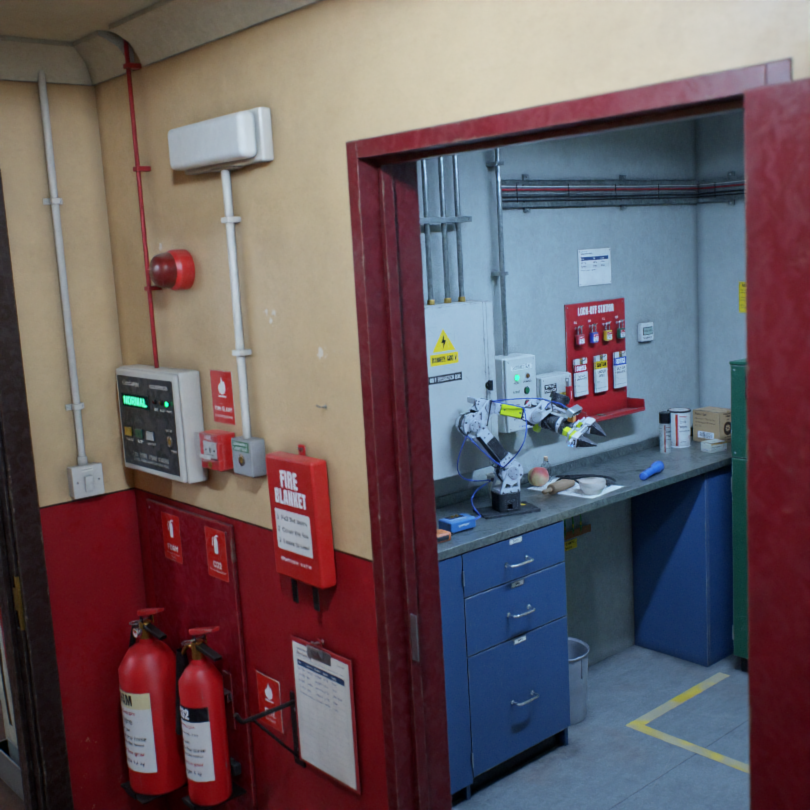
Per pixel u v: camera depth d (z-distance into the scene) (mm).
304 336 2154
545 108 1574
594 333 4146
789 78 1274
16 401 2637
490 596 3328
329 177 2012
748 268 1293
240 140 2103
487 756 3377
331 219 2026
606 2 1465
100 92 2707
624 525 4442
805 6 1248
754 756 1388
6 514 2669
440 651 2184
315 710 2308
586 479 3802
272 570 2387
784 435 1277
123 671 2661
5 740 3720
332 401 2111
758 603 1348
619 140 4218
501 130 1649
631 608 4522
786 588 1305
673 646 4389
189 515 2638
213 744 2528
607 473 4067
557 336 4053
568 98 1541
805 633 1288
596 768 3510
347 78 1927
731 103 1392
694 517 4214
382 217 1981
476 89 1681
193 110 2363
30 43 2521
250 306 2297
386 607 2072
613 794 3341
